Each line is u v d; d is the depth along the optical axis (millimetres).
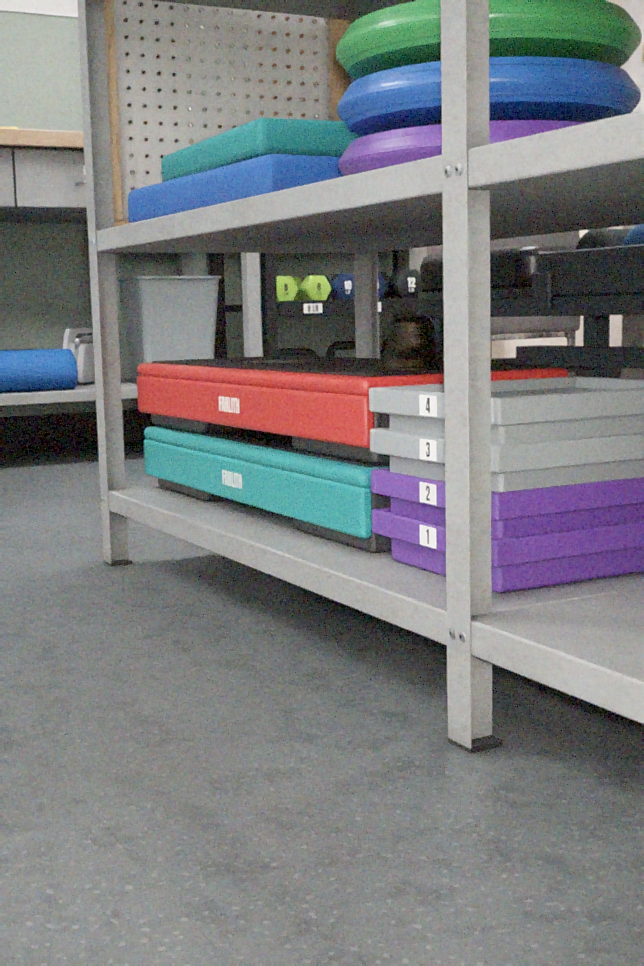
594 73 1234
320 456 1493
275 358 1939
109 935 797
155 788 1043
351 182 1211
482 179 1022
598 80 1234
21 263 3760
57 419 3857
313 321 4237
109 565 1986
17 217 3486
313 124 1577
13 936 798
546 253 1878
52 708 1264
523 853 902
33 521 2436
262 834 946
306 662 1408
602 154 893
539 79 1209
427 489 1256
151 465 1957
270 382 1557
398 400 1289
